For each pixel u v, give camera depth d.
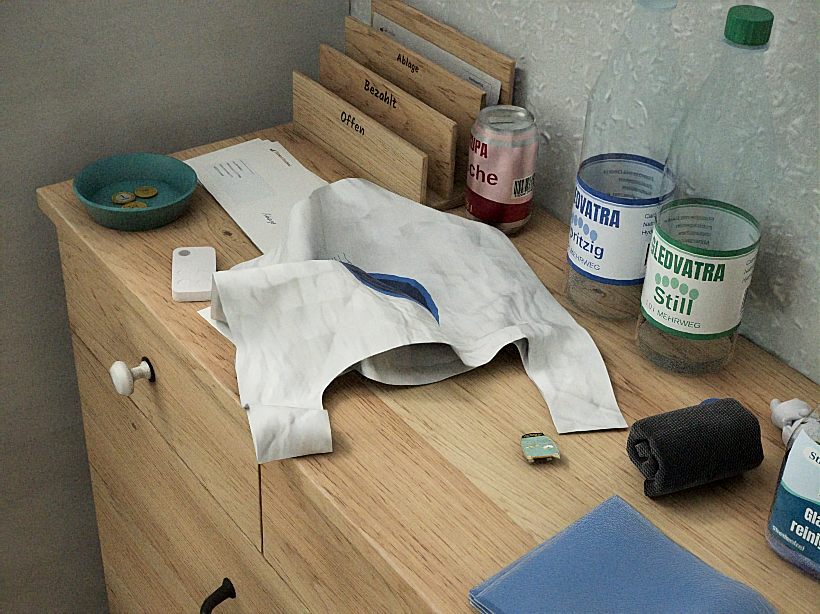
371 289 1.007
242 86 1.400
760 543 0.865
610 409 0.979
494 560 0.841
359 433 0.946
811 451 0.794
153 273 1.121
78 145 1.311
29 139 1.274
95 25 1.257
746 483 0.917
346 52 1.368
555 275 1.148
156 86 1.333
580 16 1.128
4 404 1.414
